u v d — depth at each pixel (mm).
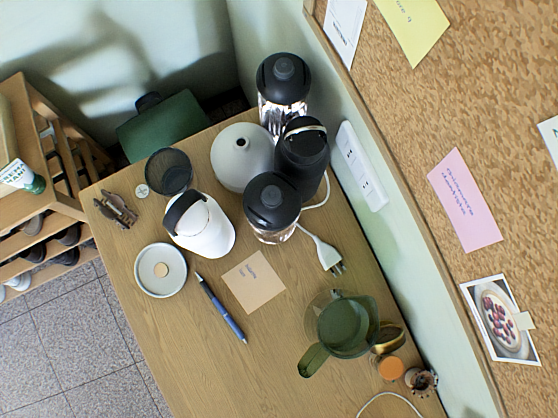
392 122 432
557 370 295
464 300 440
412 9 294
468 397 583
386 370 659
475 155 308
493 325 388
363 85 459
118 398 1453
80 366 1468
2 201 832
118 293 767
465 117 299
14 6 714
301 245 784
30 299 1503
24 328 1485
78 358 1473
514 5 196
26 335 1481
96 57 1020
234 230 787
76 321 1494
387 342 693
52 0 761
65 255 1338
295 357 753
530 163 247
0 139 847
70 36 895
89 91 1143
